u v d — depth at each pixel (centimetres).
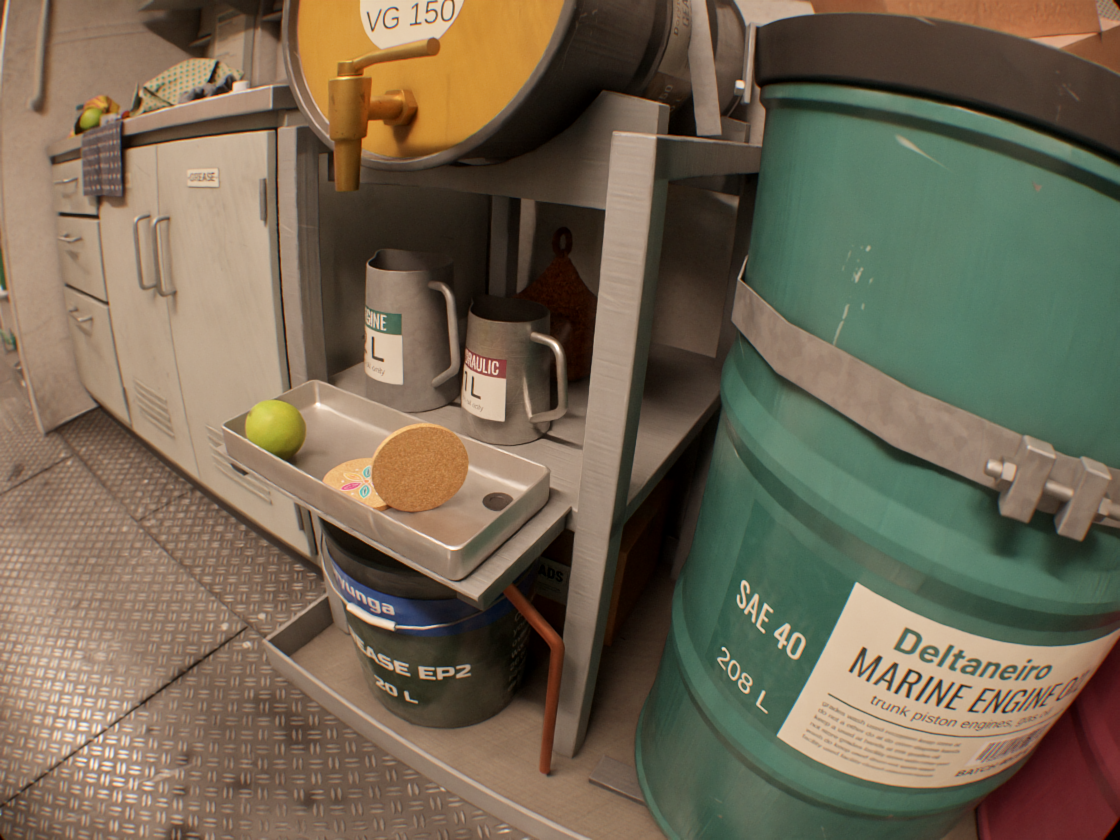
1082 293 25.0
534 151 58.5
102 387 141.1
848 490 40.7
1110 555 29.0
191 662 90.7
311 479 58.1
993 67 23.3
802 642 46.8
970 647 36.0
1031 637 33.4
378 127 55.5
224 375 96.5
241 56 139.1
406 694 83.0
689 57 63.3
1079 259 24.5
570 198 58.7
